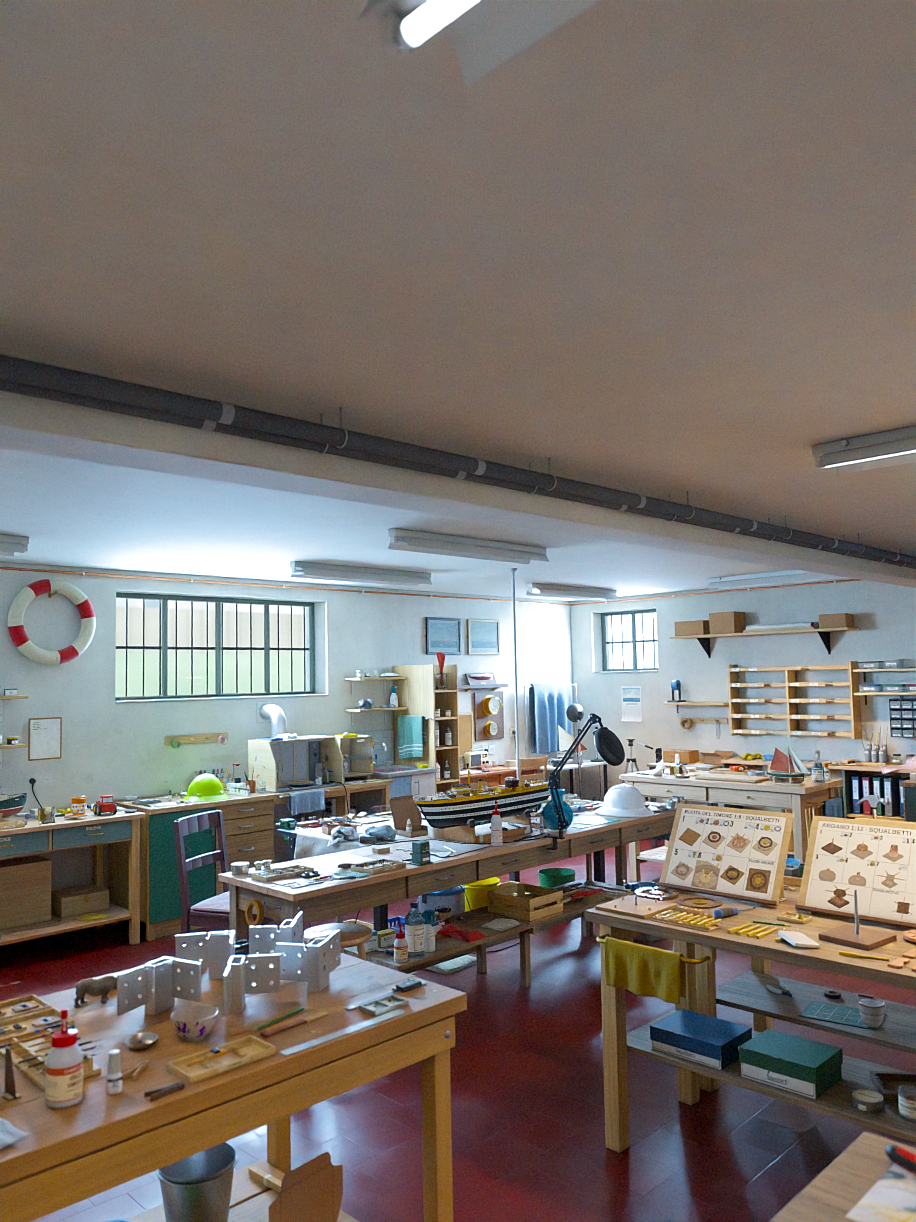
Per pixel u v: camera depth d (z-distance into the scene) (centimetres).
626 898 323.7
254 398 254.7
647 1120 326.1
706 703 843.8
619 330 209.7
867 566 586.9
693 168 142.3
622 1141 305.2
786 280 184.1
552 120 129.2
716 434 303.8
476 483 330.1
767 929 284.6
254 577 696.4
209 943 230.2
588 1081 359.0
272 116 126.8
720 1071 288.0
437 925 451.3
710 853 334.5
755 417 284.1
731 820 335.9
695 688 875.0
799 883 339.5
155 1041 187.3
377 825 528.9
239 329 204.3
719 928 287.2
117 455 246.8
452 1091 352.9
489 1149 308.4
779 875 313.4
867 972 245.7
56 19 106.7
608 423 287.9
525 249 168.7
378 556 591.4
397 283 182.2
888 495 417.0
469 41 103.8
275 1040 189.8
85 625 603.2
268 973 212.7
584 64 117.2
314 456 279.5
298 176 142.3
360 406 264.5
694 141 134.9
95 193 145.6
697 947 353.1
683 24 110.1
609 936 307.9
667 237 165.0
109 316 195.1
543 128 131.1
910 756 724.0
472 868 431.4
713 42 113.4
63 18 106.6
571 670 980.4
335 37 111.2
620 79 120.3
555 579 757.4
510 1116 331.6
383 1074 197.3
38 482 353.7
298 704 729.4
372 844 453.7
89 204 149.0
